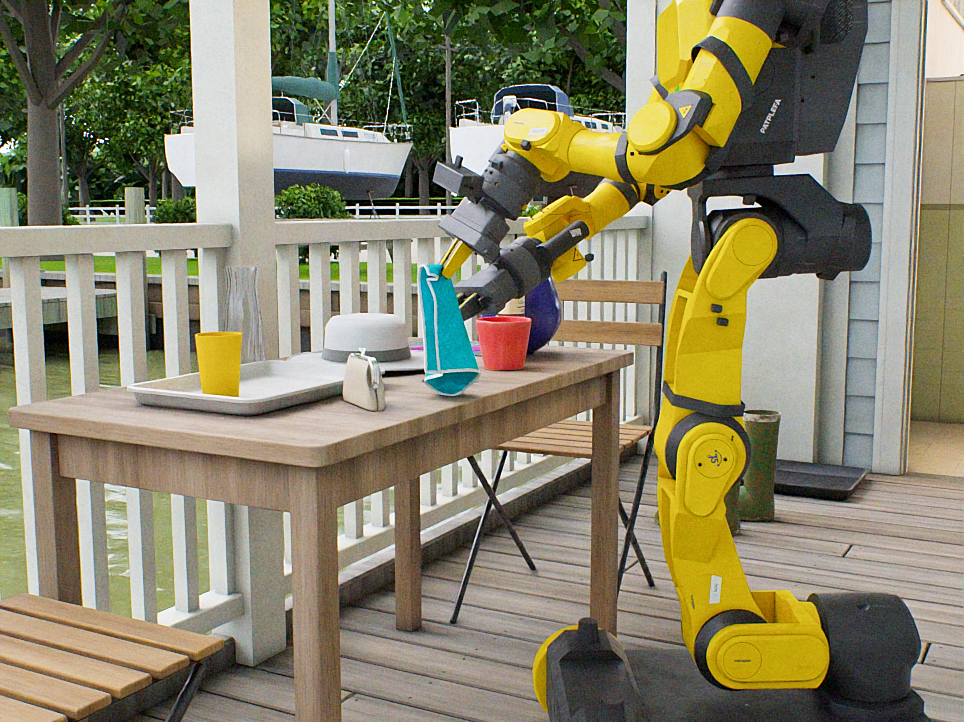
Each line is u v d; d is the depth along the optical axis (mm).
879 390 4405
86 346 2147
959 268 5369
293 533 1565
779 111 1770
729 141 1631
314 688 1580
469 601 3003
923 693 2424
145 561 2317
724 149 1628
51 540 1806
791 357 4449
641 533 3628
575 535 3609
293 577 1574
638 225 4573
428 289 1797
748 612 1927
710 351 1875
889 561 3334
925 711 2337
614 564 2527
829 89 1777
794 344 4438
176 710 1471
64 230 2058
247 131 2447
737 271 1821
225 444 1571
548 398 2202
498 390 1954
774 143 1787
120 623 1576
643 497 4079
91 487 2179
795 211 1835
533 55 13707
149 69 47928
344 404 1817
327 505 1561
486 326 2174
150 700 2364
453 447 1887
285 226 2612
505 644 2706
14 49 18877
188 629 2409
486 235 1774
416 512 2768
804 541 3536
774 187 1829
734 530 3590
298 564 1567
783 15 1611
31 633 1538
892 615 1946
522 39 14366
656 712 1953
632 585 3128
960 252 5358
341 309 2916
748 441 1885
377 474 1691
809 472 4415
